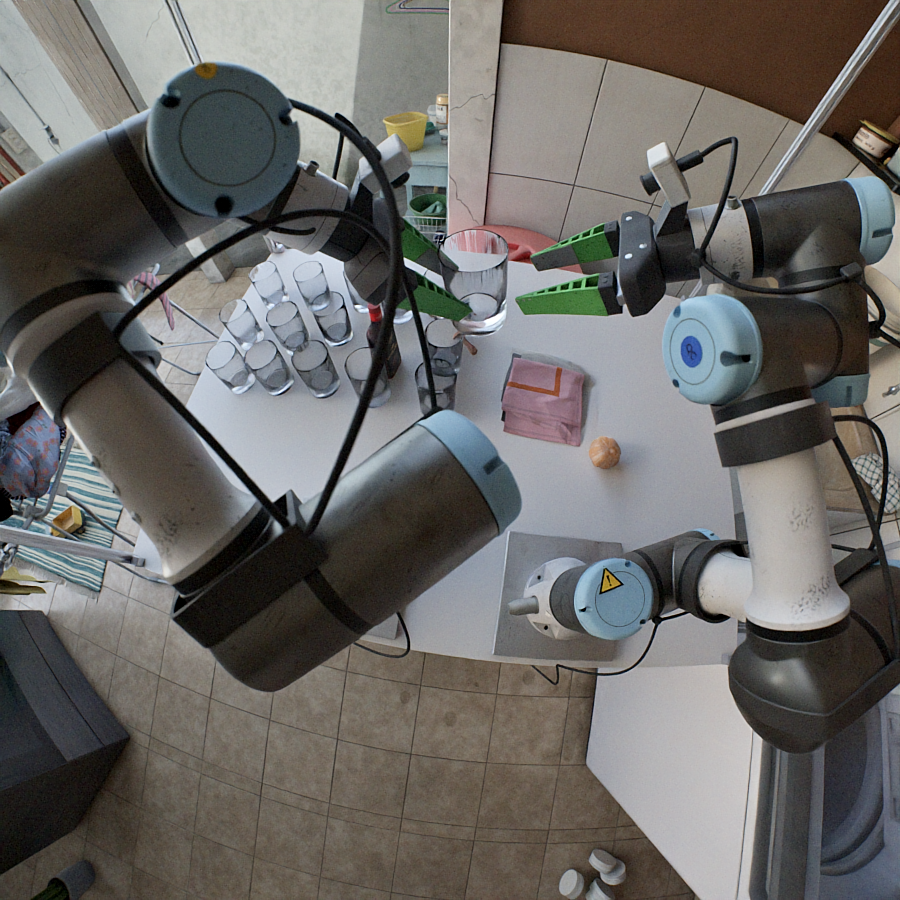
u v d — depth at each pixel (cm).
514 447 63.1
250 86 8.6
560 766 107.5
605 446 59.1
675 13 51.8
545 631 48.4
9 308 7.8
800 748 11.4
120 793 90.6
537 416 64.2
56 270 8.6
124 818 86.3
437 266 35.4
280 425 64.2
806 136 35.6
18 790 54.3
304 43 143.4
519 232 127.1
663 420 65.9
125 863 78.2
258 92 8.9
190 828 89.0
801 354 14.6
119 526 139.3
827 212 14.1
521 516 58.5
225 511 13.8
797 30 45.5
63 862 73.2
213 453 61.7
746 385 15.1
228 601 12.6
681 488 60.5
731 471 81.8
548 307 29.5
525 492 60.0
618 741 88.2
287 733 110.4
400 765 107.8
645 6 52.4
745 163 81.2
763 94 61.7
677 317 17.5
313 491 59.4
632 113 78.9
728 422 16.7
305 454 62.0
